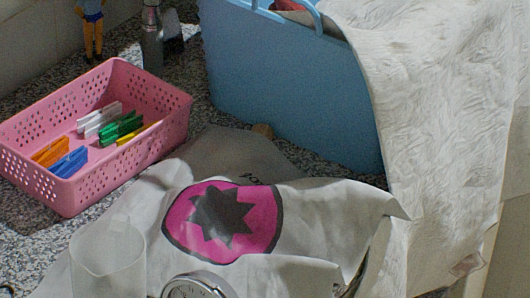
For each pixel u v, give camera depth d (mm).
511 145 1840
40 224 1532
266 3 1800
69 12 1795
